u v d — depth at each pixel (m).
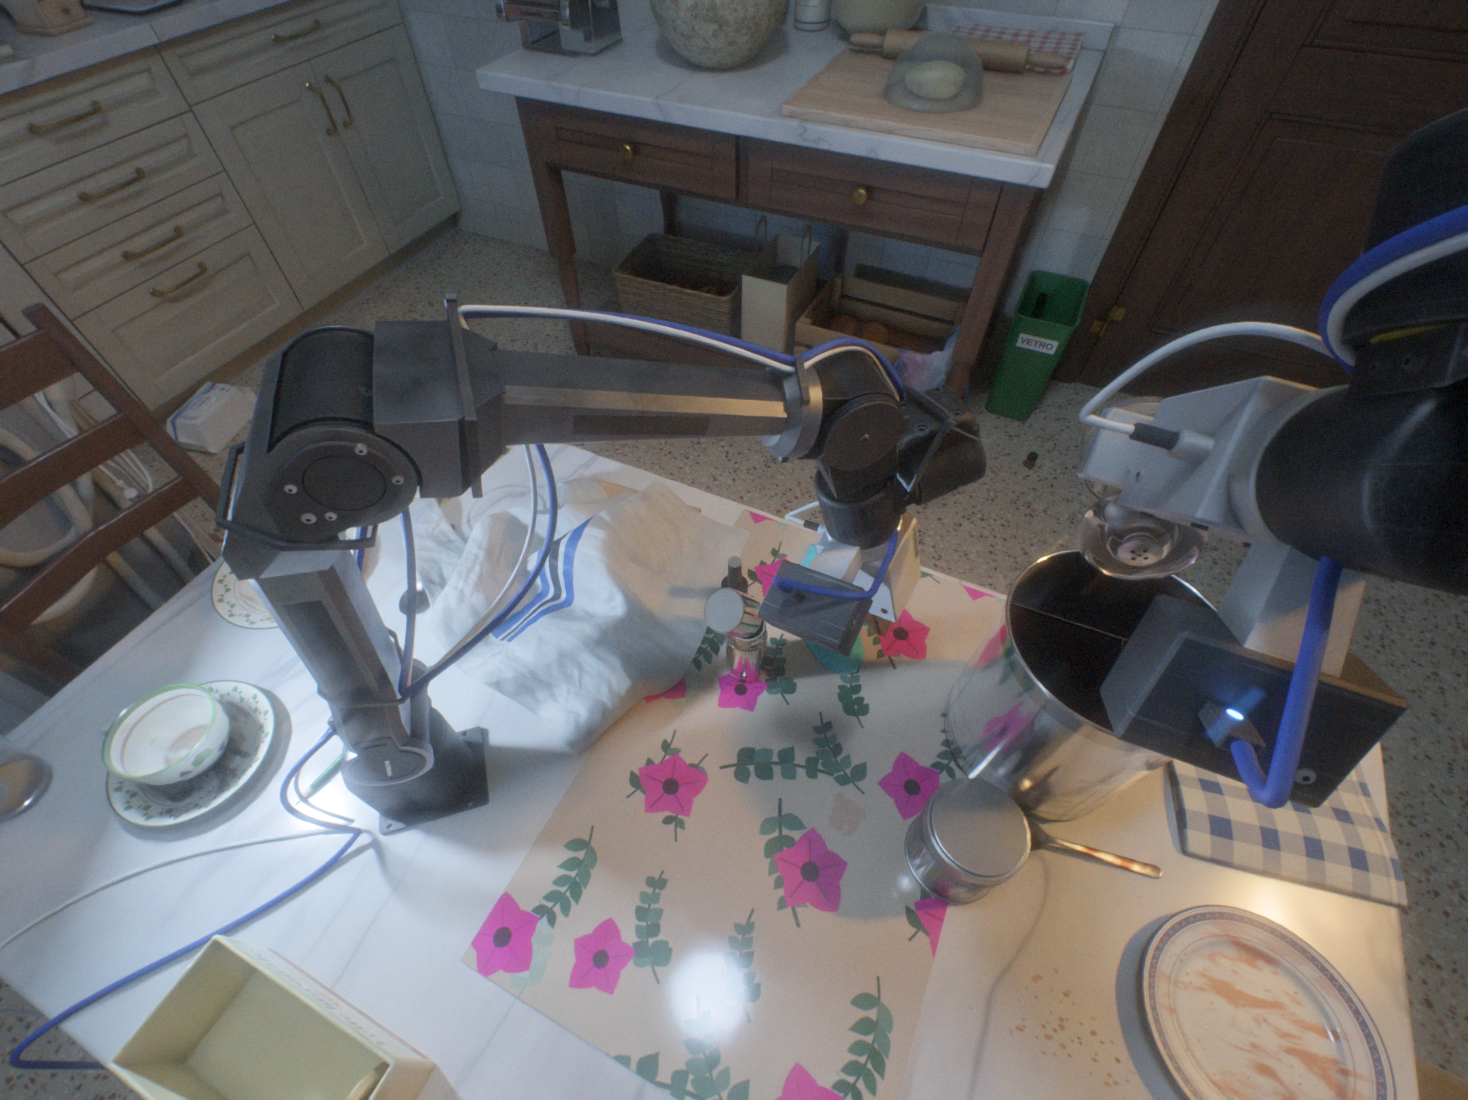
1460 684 1.497
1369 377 0.180
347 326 0.318
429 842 0.580
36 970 0.526
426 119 2.480
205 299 2.022
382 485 0.299
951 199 1.307
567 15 1.460
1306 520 0.190
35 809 0.603
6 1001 1.173
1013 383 1.969
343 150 2.242
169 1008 0.455
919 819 0.534
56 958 0.531
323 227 2.272
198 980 0.470
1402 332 0.167
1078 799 0.533
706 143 1.441
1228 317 1.844
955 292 2.123
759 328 1.899
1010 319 2.108
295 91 2.048
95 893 0.560
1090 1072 0.476
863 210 1.397
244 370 2.261
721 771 0.612
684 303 1.957
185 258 1.937
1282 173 1.580
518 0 1.500
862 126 1.282
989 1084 0.473
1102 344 2.040
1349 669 0.213
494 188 2.631
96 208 1.721
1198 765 0.226
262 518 0.297
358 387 0.293
